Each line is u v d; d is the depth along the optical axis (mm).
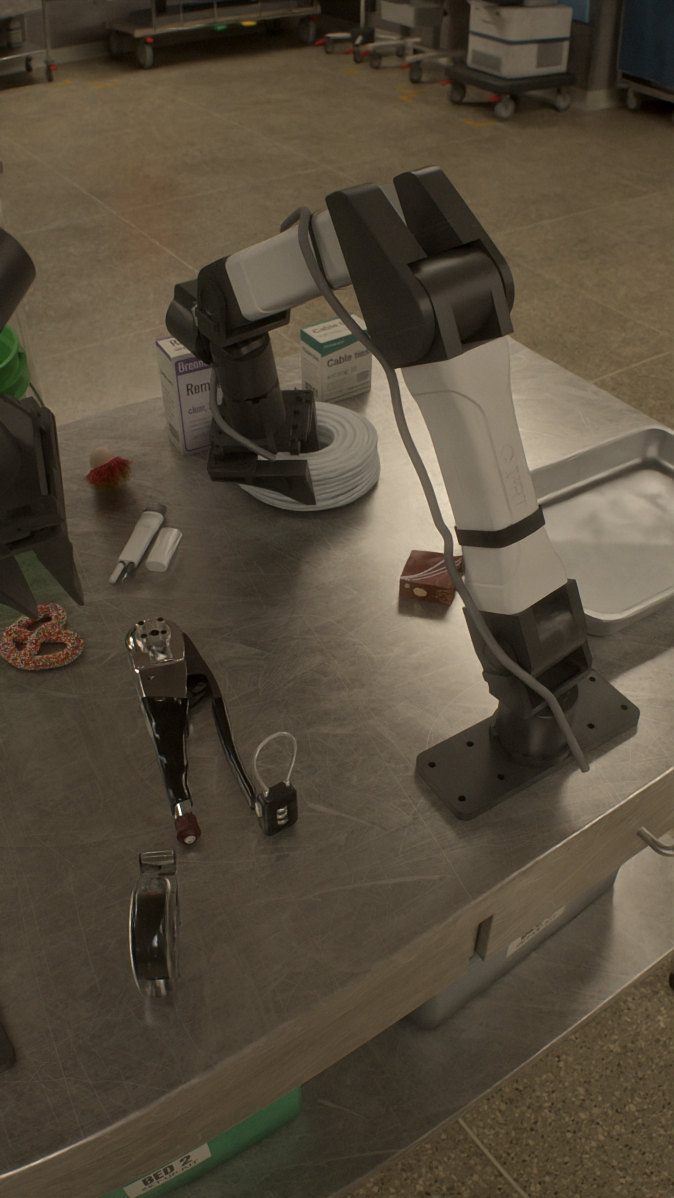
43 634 897
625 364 3189
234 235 3999
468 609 731
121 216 4155
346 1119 1147
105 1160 645
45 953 670
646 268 3802
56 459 578
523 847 743
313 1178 1089
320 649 905
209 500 1085
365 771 796
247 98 5667
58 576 582
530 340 3312
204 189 4424
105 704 849
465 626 932
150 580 978
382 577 986
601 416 1234
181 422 1122
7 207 4251
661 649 911
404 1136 1131
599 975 1297
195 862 729
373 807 769
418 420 1222
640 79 5540
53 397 2977
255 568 995
